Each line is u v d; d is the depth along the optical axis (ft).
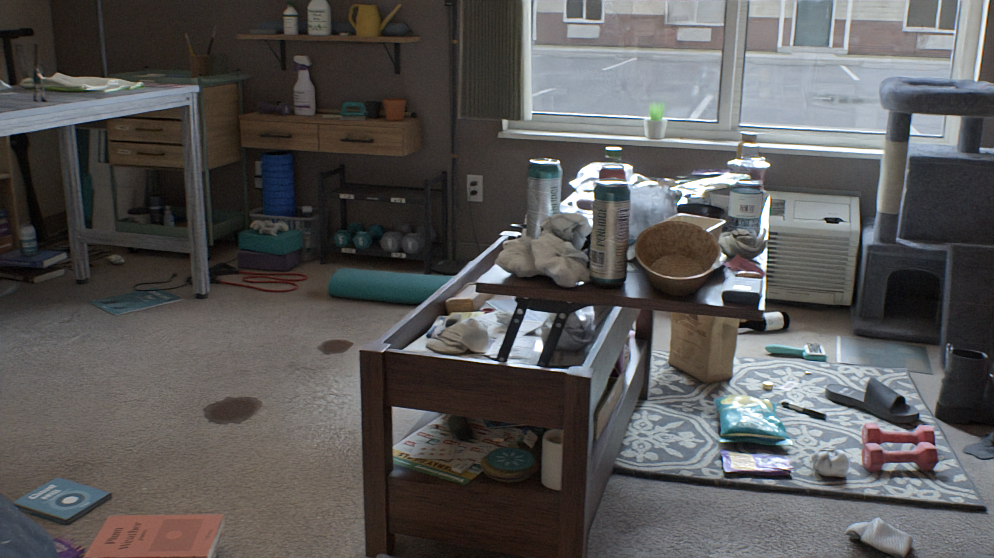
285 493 7.156
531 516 5.922
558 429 6.152
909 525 6.812
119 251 13.897
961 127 10.738
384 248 13.066
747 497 7.193
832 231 11.301
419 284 11.578
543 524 5.913
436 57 12.965
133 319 10.967
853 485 7.318
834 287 11.494
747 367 9.726
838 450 7.426
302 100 13.282
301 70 13.239
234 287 12.245
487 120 12.996
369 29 12.511
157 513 6.837
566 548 5.867
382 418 5.994
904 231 10.710
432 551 6.432
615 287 5.442
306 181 14.018
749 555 6.427
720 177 7.169
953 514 6.963
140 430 8.151
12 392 8.877
